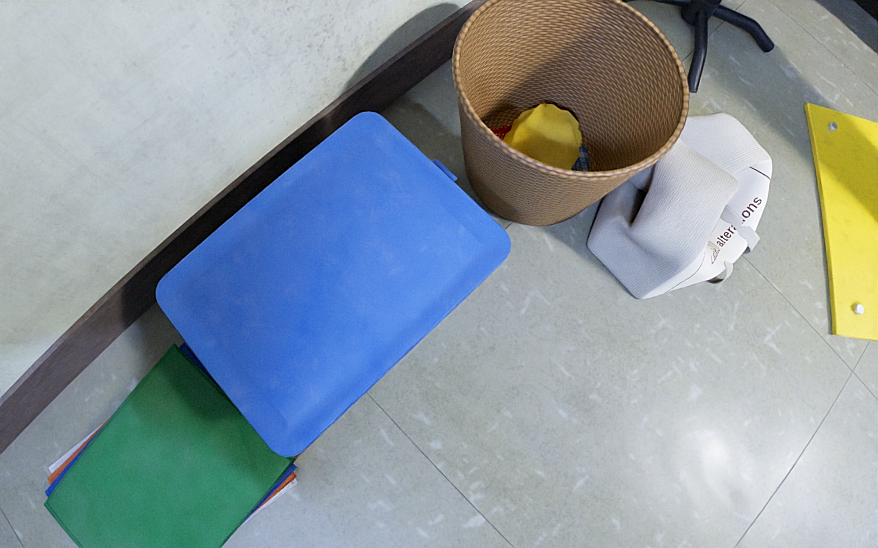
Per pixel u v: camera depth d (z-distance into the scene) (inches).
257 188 27.63
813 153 31.26
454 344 27.58
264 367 20.79
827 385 26.86
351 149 23.72
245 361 20.85
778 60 33.76
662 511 25.02
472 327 27.85
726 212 27.45
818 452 25.73
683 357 27.40
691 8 31.87
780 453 25.78
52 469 25.10
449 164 30.69
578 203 24.49
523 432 26.26
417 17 27.06
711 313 28.14
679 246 23.69
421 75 31.79
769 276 28.82
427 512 25.07
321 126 27.78
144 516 23.57
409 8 25.84
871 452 25.63
